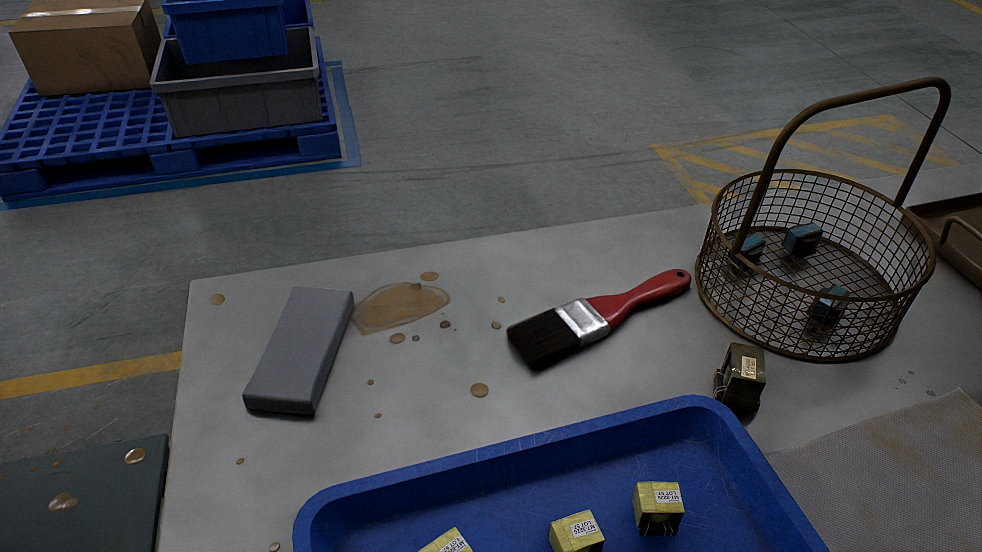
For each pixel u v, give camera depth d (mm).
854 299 601
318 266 757
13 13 3344
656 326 692
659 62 2993
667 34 3224
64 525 778
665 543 518
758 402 601
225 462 570
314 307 677
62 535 769
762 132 2547
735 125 2585
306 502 509
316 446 582
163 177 2262
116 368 1666
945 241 767
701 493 550
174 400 1596
